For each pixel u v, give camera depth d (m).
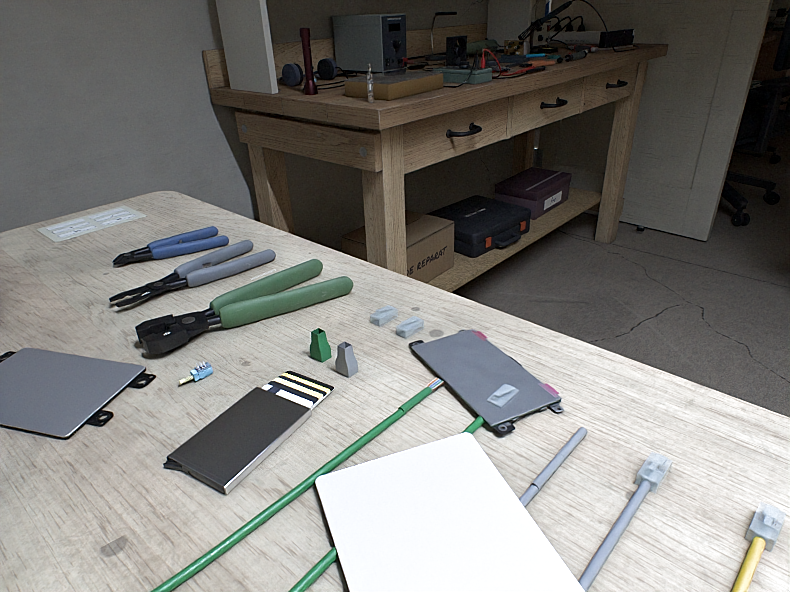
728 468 0.313
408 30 1.874
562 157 2.723
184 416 0.370
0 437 0.359
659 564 0.262
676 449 0.327
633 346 1.709
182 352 0.440
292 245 0.626
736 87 2.083
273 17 1.505
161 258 0.602
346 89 1.192
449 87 1.266
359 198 1.972
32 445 0.351
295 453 0.336
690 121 2.251
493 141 1.475
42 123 1.179
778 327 1.773
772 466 0.313
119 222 0.713
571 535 0.278
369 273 0.554
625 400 0.368
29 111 1.155
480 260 1.838
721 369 1.590
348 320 0.474
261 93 1.295
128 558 0.276
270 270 0.569
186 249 0.609
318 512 0.297
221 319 0.459
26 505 0.308
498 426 0.344
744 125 2.399
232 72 1.357
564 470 0.316
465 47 1.645
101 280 0.563
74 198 1.272
